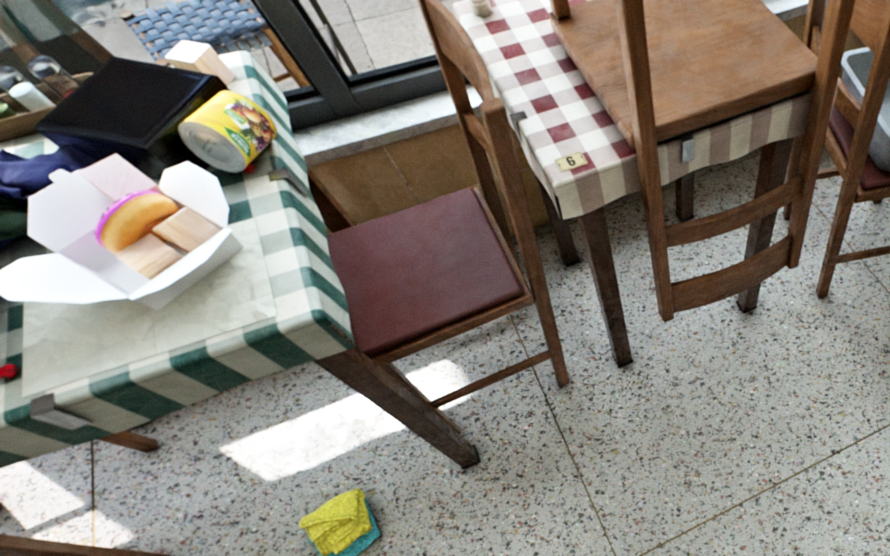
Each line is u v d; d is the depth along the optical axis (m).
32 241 0.766
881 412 1.481
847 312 1.633
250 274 0.744
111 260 0.751
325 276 0.789
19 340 0.694
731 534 1.328
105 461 1.410
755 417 1.473
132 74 0.818
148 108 0.786
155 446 1.418
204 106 0.777
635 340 1.584
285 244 0.771
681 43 0.912
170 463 1.408
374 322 1.062
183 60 0.870
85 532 1.329
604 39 0.916
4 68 0.807
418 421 1.110
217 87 0.828
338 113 1.246
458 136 1.395
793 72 0.878
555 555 1.303
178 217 0.703
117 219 0.676
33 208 0.697
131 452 1.421
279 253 0.763
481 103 0.755
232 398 1.493
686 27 0.933
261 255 0.760
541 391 1.507
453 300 1.088
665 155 0.885
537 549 1.310
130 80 0.812
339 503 1.298
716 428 1.458
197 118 0.755
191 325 0.706
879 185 1.253
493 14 1.031
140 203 0.689
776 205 1.040
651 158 0.819
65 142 0.783
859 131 1.086
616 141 0.874
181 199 0.752
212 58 0.896
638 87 0.718
